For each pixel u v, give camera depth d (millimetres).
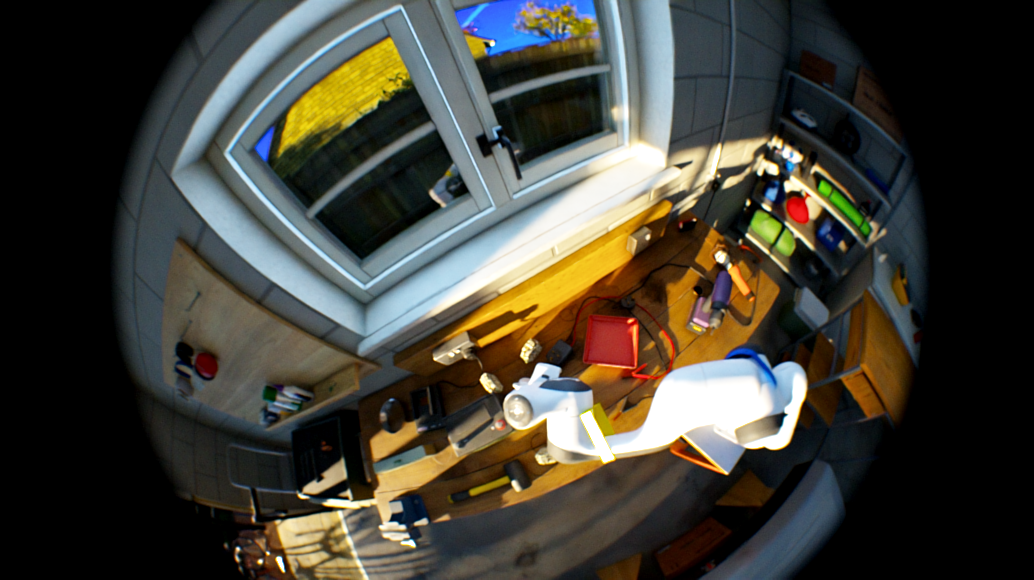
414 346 685
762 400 196
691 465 831
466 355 676
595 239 745
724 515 474
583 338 746
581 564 601
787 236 1121
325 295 490
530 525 881
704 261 753
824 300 849
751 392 189
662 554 450
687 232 858
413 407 692
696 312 598
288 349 422
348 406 832
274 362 416
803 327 791
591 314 790
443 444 636
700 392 238
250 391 411
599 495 920
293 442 683
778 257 1237
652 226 772
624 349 671
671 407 259
